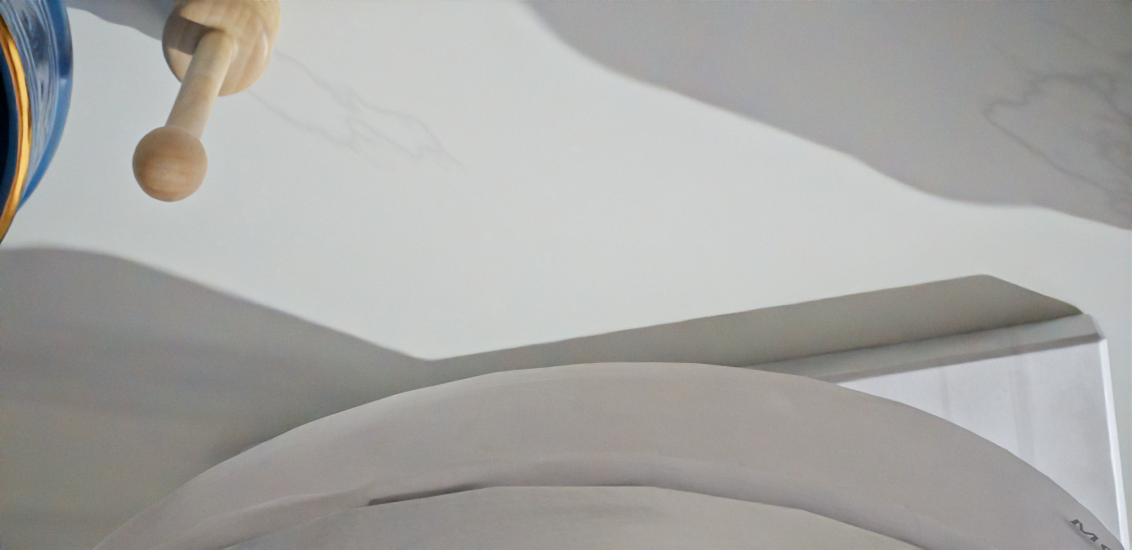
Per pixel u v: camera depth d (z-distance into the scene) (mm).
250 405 652
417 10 623
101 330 646
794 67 628
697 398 179
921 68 628
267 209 637
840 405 181
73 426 653
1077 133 632
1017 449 640
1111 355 649
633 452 138
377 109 630
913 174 635
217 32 596
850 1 623
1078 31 625
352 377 650
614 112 631
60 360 648
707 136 632
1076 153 634
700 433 174
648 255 641
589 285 643
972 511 171
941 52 627
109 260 641
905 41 626
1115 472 642
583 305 645
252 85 629
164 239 640
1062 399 636
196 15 597
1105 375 635
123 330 646
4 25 517
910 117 631
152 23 624
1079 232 640
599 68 628
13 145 523
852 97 630
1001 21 625
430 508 133
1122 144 633
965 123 632
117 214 638
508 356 648
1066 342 633
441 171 635
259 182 635
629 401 178
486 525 131
